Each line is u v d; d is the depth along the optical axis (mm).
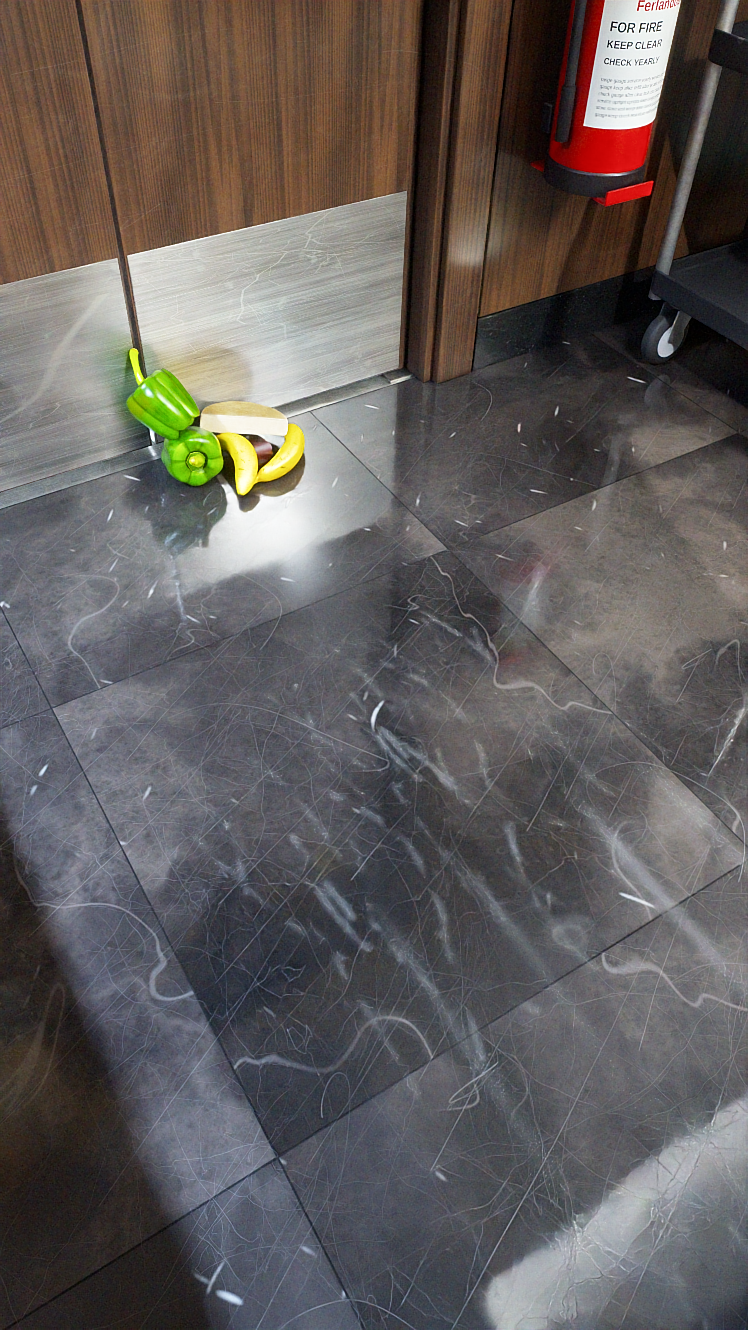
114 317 1364
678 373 1742
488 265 1596
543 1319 766
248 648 1258
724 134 1686
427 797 1104
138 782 1111
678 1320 767
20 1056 898
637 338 1825
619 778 1127
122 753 1139
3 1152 842
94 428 1463
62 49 1118
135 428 1501
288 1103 874
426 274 1568
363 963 966
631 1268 790
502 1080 891
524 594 1338
